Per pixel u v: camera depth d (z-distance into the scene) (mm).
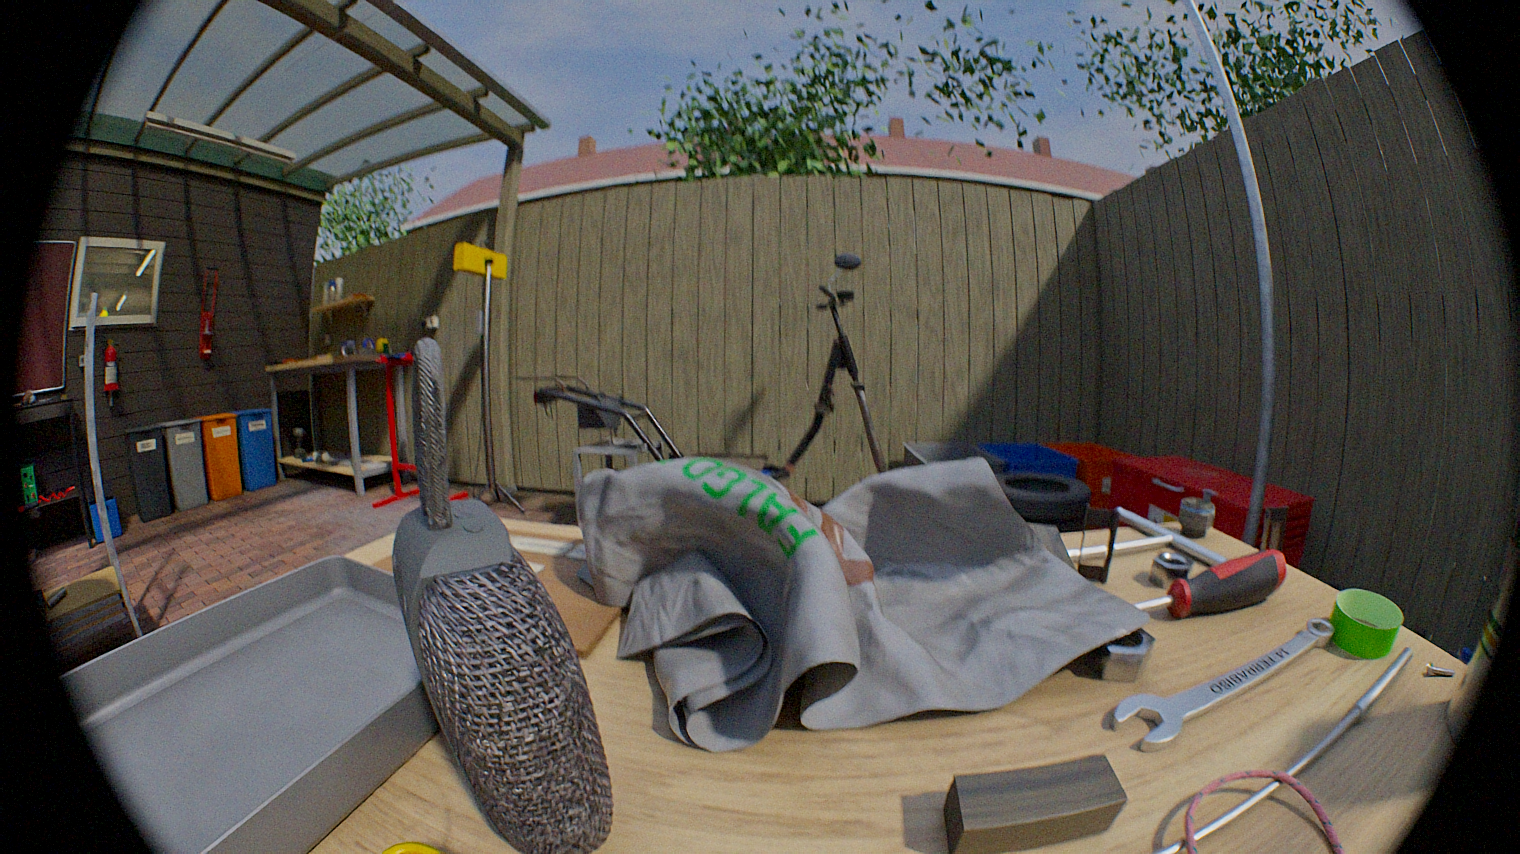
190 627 87
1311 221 750
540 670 79
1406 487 416
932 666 176
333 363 2238
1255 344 1156
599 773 88
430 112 1971
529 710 75
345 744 82
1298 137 681
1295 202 804
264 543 1343
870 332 2513
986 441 2520
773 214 2486
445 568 83
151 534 884
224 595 836
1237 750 89
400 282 2716
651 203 2547
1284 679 110
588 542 244
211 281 1656
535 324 2662
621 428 2677
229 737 64
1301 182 744
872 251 2465
